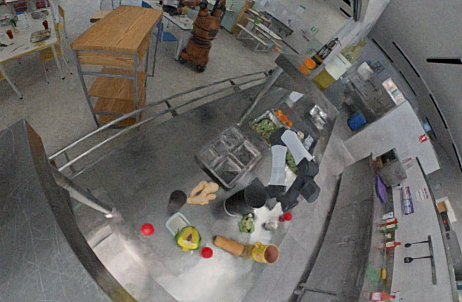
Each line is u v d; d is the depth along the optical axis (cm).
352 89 531.3
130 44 78.1
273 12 581.6
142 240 50.7
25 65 101.2
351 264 116.9
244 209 60.0
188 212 64.0
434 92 192.8
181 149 75.9
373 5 75.8
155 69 208.0
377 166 210.9
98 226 44.8
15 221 6.7
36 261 6.6
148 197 59.2
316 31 527.1
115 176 56.1
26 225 7.3
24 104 92.3
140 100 145.4
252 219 73.5
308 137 140.0
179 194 46.5
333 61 53.8
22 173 8.7
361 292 82.3
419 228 107.7
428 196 120.3
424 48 127.5
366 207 161.8
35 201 8.7
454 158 242.5
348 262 121.9
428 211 108.9
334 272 125.2
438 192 276.1
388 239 137.1
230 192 77.1
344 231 163.6
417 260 85.6
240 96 116.4
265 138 113.6
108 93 109.0
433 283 55.9
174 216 55.8
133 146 65.3
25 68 100.6
